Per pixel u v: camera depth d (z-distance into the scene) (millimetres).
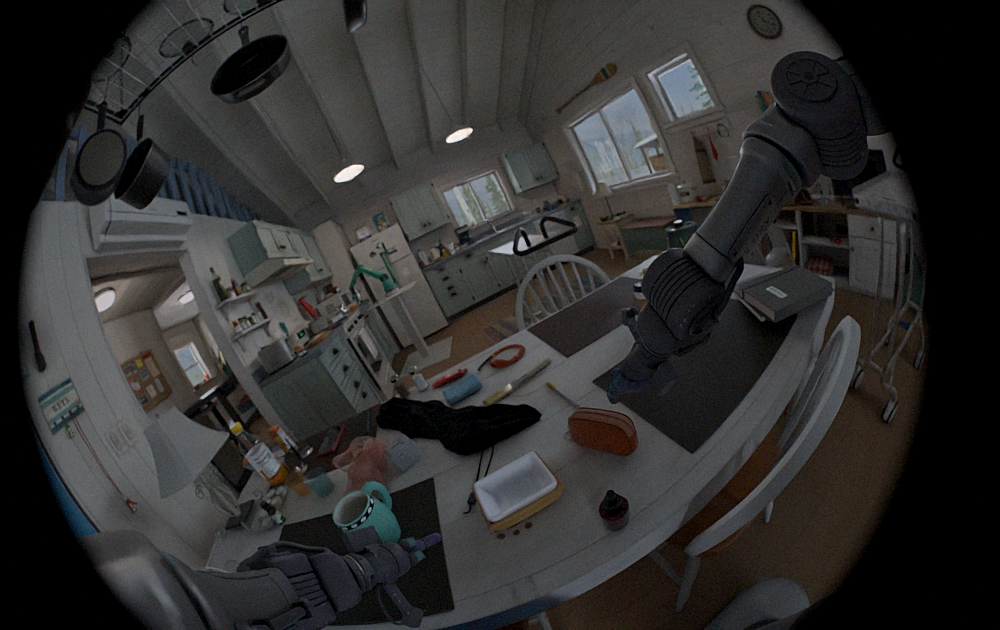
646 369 255
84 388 317
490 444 542
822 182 823
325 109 2614
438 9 1917
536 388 668
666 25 1191
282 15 1173
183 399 1695
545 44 2637
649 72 1778
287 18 1240
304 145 2941
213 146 2013
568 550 282
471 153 4368
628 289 912
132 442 494
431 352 3484
